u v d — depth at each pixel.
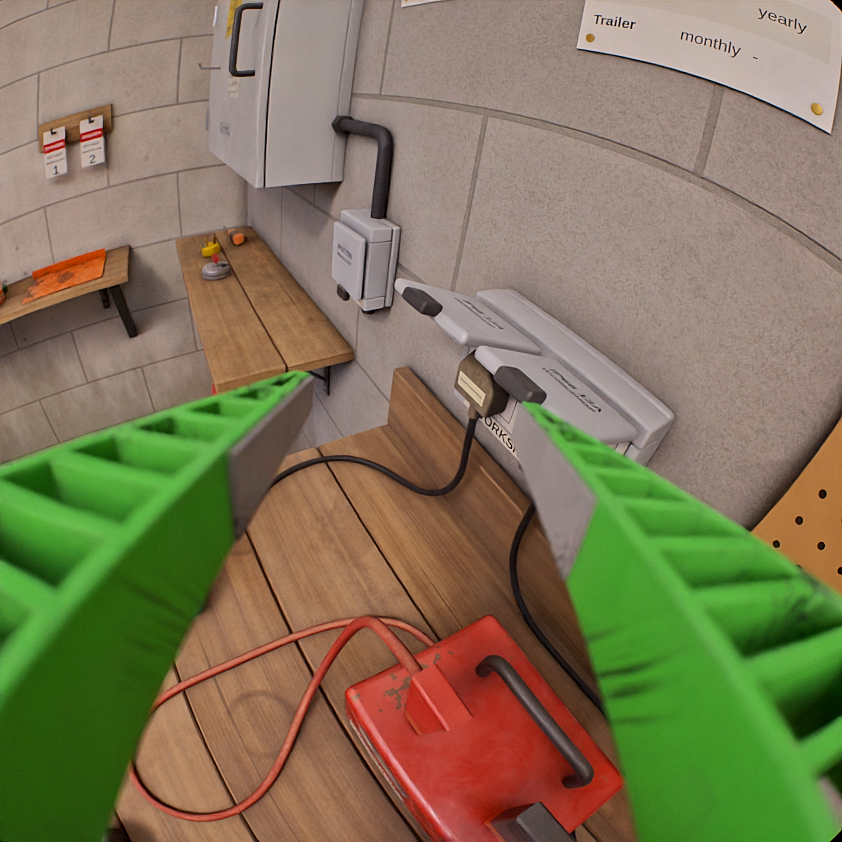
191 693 0.335
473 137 0.376
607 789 0.219
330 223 0.718
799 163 0.146
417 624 0.439
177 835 0.213
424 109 0.419
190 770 0.273
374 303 0.589
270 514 0.517
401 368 0.605
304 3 0.389
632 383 0.307
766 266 0.195
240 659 0.369
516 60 0.291
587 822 0.270
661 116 0.214
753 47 0.126
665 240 0.255
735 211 0.200
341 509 0.540
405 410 0.605
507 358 0.263
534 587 0.455
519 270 0.389
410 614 0.447
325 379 0.928
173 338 1.397
